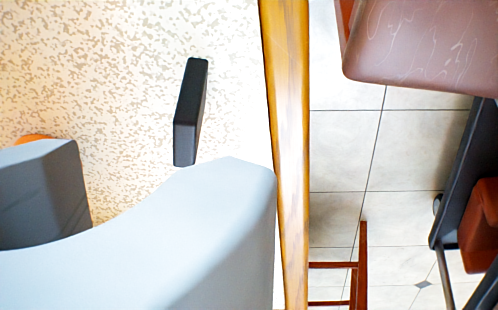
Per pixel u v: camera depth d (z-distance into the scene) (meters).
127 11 0.245
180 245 0.082
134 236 0.084
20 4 0.241
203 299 0.079
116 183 0.366
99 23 0.251
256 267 0.104
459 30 0.540
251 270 0.100
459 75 0.597
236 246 0.088
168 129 0.315
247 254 0.095
